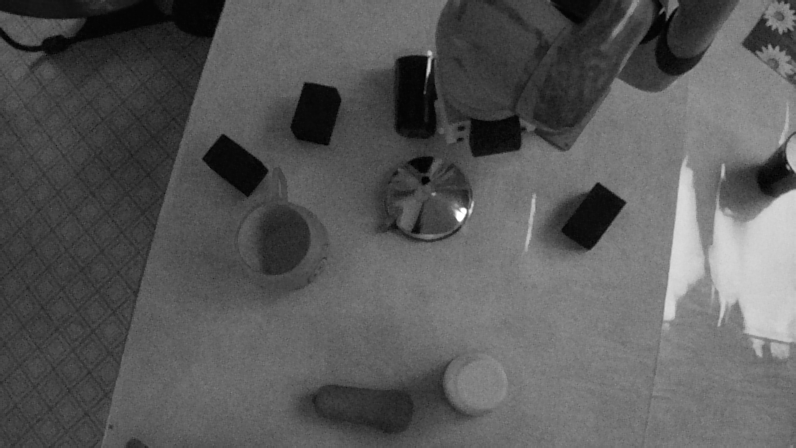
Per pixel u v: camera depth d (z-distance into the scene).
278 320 0.970
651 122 1.003
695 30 0.608
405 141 1.019
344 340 0.958
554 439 0.909
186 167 1.032
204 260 0.996
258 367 0.956
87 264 1.779
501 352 0.941
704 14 0.581
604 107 1.013
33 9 1.740
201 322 0.975
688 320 0.933
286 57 1.064
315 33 1.070
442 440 0.918
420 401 0.932
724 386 0.909
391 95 1.038
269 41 1.072
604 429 0.907
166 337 0.973
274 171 0.928
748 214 0.962
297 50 1.065
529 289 0.958
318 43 1.066
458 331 0.951
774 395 0.900
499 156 1.005
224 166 0.972
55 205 1.825
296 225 0.972
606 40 0.426
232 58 1.069
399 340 0.953
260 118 1.042
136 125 1.863
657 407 0.908
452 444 0.916
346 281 0.977
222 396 0.949
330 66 1.055
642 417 0.906
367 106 1.036
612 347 0.932
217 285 0.986
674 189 0.976
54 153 1.862
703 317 0.933
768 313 0.927
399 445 0.920
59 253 1.792
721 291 0.939
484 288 0.962
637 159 0.992
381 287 0.972
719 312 0.933
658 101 1.010
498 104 0.491
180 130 1.851
